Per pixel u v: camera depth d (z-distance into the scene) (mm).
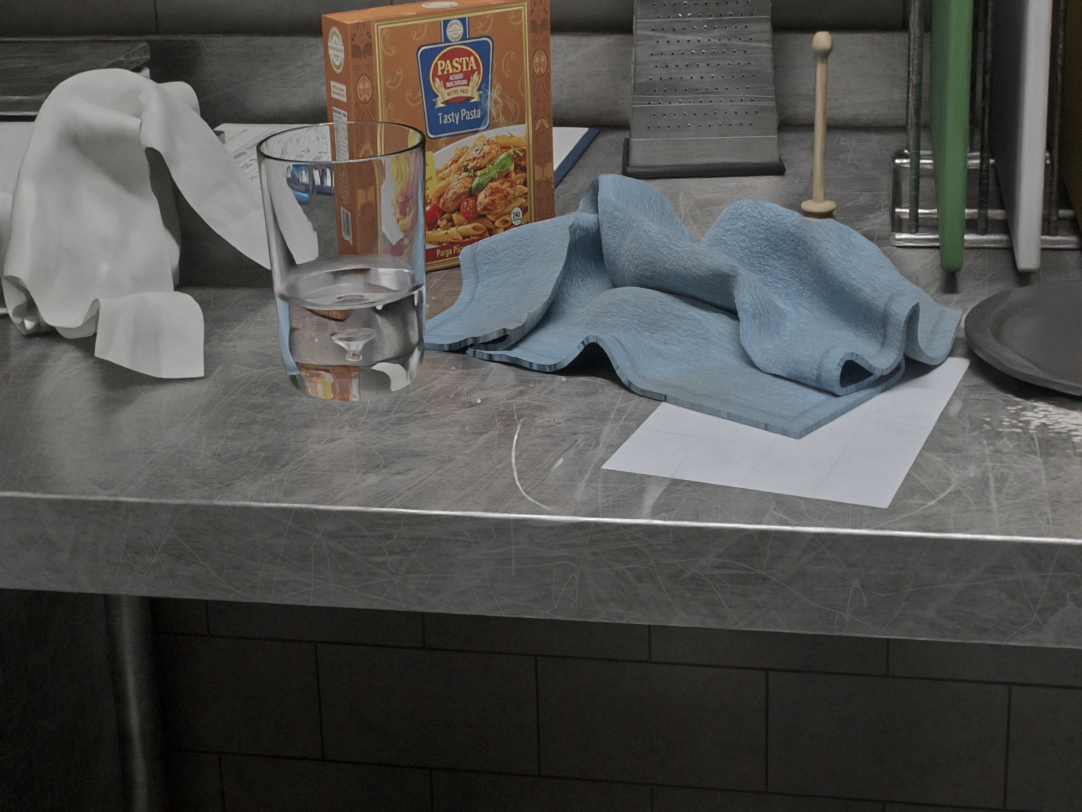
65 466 809
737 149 1230
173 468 801
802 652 1509
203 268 1083
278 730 1626
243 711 1628
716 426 820
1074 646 712
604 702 1556
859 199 1167
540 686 1564
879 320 850
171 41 1442
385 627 1577
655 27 1215
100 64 1304
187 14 1459
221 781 1653
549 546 743
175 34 1450
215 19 1456
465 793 1607
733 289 891
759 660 1518
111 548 782
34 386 906
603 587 743
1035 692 1479
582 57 1383
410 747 1605
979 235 1053
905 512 729
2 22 1491
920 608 719
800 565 724
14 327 994
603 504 748
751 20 1210
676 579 736
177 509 771
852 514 729
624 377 865
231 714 1631
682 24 1213
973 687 1488
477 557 750
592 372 892
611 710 1557
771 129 1226
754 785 1551
